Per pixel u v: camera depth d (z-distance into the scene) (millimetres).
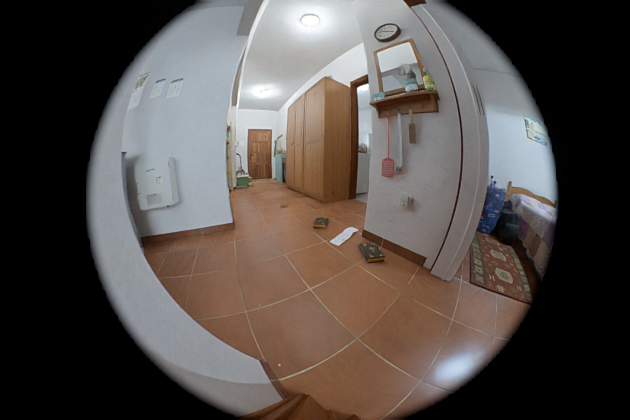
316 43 1264
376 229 935
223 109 763
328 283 594
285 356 216
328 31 940
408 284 520
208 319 261
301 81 2682
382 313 390
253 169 4923
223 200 976
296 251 859
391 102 608
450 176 470
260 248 854
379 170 850
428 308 339
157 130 413
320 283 594
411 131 580
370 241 981
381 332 301
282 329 329
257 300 447
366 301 468
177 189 686
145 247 410
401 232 763
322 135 1722
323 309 441
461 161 390
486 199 722
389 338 265
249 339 251
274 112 4723
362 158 2466
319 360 212
